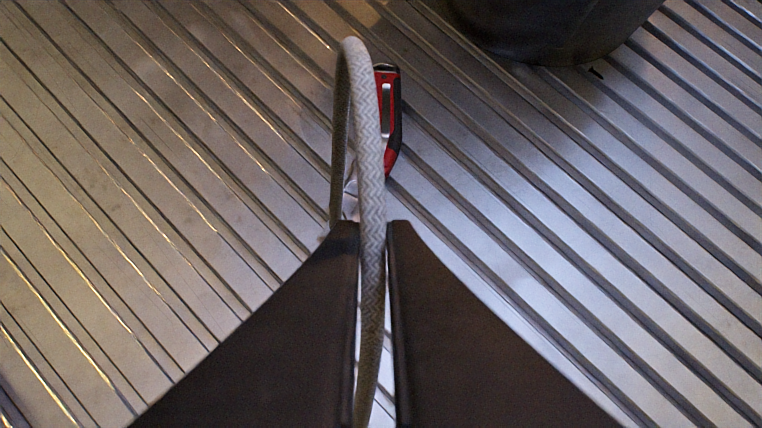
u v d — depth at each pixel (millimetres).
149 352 424
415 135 508
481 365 82
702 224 497
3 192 456
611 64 568
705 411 435
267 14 546
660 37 582
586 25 487
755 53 578
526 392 77
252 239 458
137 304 431
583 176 507
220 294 451
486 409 73
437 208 482
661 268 478
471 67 542
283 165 485
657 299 467
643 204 500
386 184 500
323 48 536
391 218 475
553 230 483
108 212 457
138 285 436
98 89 500
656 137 528
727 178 517
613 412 429
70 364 410
